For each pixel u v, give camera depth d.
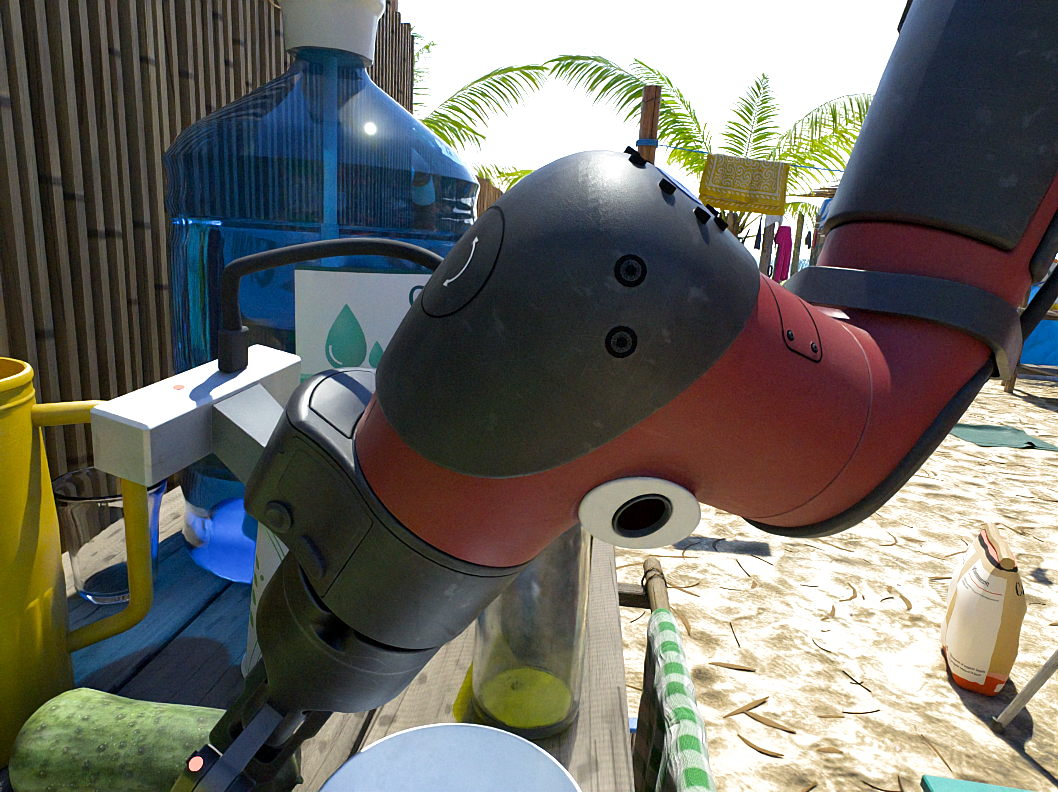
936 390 0.242
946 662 1.891
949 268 0.245
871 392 0.231
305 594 0.247
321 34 0.550
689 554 2.455
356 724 0.416
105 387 0.729
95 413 0.233
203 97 0.859
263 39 1.001
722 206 2.983
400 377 0.203
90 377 0.699
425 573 0.220
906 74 0.264
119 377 0.753
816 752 1.515
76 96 0.663
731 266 0.187
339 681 0.254
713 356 0.182
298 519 0.241
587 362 0.173
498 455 0.188
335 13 0.546
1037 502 3.263
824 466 0.226
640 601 0.776
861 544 2.648
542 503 0.202
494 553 0.218
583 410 0.179
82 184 0.668
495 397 0.182
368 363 0.525
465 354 0.185
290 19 0.554
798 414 0.211
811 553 2.531
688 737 0.514
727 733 1.554
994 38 0.241
